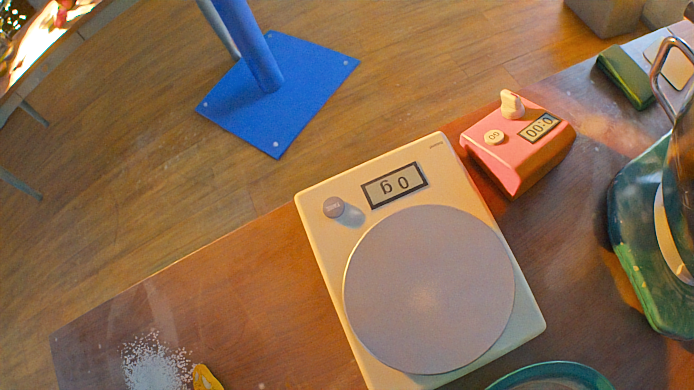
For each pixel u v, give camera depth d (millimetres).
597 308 321
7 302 1664
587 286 332
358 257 358
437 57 1653
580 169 378
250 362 370
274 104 1698
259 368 366
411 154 396
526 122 368
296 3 1993
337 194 395
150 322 406
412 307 332
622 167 367
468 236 346
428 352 315
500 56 1600
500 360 327
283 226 420
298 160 1575
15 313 1616
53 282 1623
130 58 2172
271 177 1570
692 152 191
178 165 1698
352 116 1608
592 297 327
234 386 363
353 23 1834
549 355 317
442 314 325
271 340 375
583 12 1553
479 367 313
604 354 301
